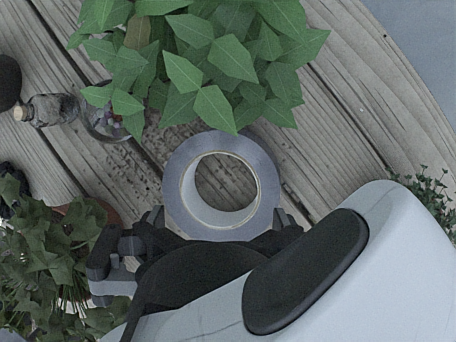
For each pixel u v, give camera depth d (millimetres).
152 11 149
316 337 52
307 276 63
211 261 121
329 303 53
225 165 382
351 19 328
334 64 342
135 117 181
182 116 162
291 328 53
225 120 137
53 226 238
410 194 60
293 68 171
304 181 372
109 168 405
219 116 138
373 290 54
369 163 357
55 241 232
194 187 386
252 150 325
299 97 205
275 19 139
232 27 155
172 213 350
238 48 135
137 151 397
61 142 409
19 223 228
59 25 378
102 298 159
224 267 117
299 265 68
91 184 414
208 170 386
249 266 122
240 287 75
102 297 159
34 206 248
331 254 62
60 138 408
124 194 409
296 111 358
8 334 516
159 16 176
